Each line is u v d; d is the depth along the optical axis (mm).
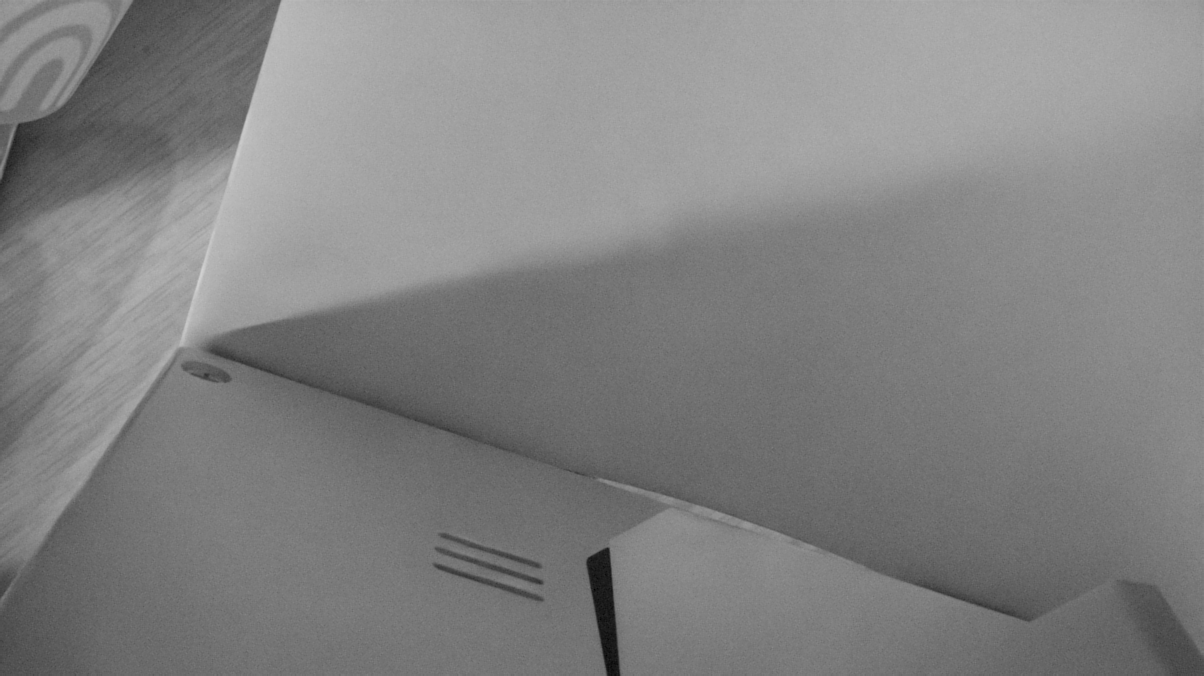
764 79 140
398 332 151
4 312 352
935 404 153
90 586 103
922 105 141
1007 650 71
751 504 158
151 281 351
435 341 151
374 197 145
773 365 152
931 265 147
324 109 142
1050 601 162
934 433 154
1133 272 147
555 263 148
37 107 290
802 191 144
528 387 153
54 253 348
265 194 145
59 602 100
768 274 148
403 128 142
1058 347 150
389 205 145
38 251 348
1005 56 139
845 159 143
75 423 360
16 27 273
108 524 112
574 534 140
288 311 150
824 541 160
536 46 139
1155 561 160
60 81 290
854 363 151
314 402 148
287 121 142
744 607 89
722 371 152
